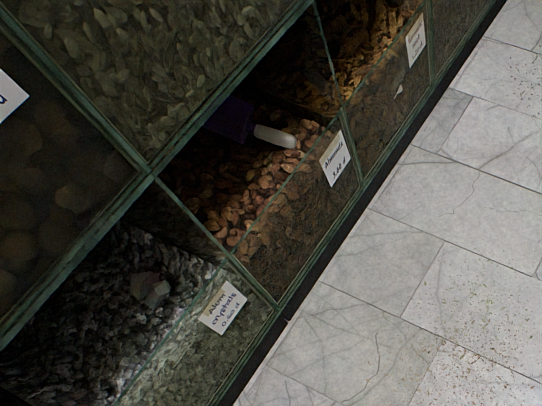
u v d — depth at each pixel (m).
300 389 0.680
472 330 0.707
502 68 0.907
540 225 0.773
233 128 0.614
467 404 0.666
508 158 0.825
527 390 0.671
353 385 0.680
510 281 0.736
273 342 0.699
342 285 0.740
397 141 0.788
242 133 0.591
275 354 0.700
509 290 0.729
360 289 0.737
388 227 0.778
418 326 0.713
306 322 0.718
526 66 0.907
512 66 0.908
